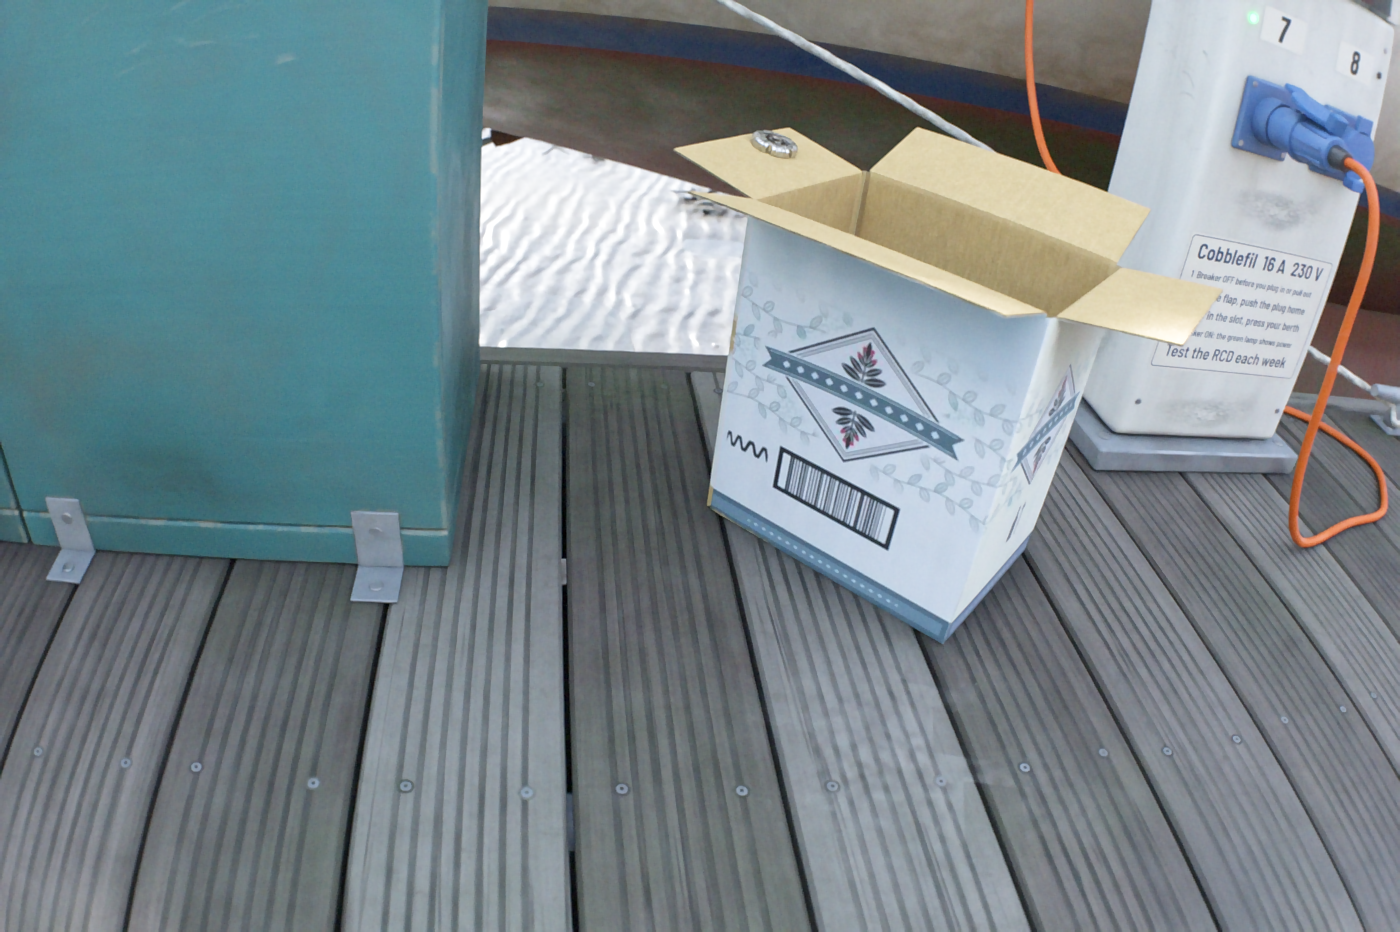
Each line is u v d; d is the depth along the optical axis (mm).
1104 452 1010
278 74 527
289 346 635
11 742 529
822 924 531
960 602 737
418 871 525
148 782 533
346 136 558
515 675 678
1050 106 1605
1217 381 1013
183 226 571
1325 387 777
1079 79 1526
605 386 1055
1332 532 956
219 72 517
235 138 545
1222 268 926
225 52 511
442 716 635
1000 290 803
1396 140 1513
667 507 877
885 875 564
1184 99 868
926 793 625
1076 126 1651
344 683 645
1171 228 912
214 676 626
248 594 705
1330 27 767
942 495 705
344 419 675
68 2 460
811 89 1652
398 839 543
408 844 541
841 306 702
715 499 873
